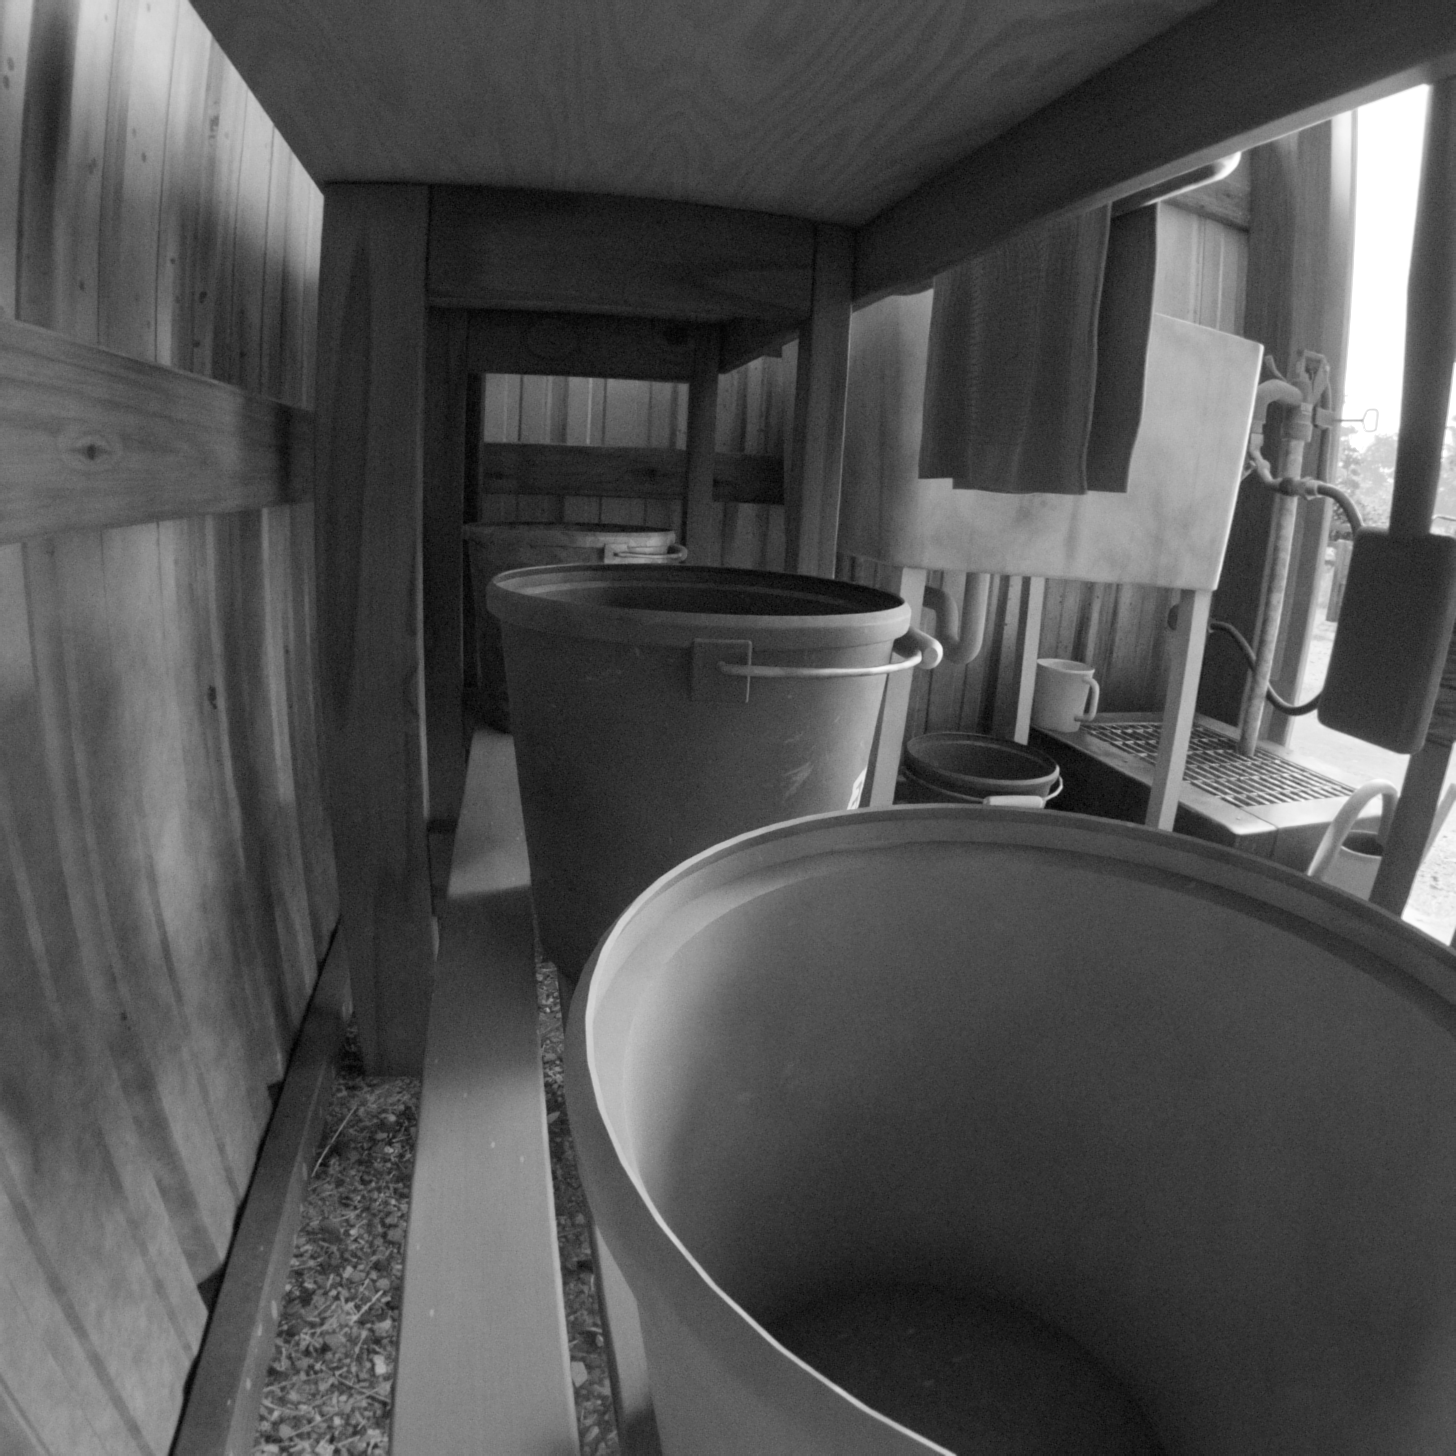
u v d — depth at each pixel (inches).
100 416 12.89
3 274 11.14
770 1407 3.05
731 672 14.82
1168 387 35.96
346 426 24.70
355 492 25.31
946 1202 10.90
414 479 25.64
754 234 25.84
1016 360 21.84
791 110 17.84
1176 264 61.31
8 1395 9.52
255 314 25.04
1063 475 20.04
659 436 56.56
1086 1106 10.02
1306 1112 7.66
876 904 9.99
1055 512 36.73
